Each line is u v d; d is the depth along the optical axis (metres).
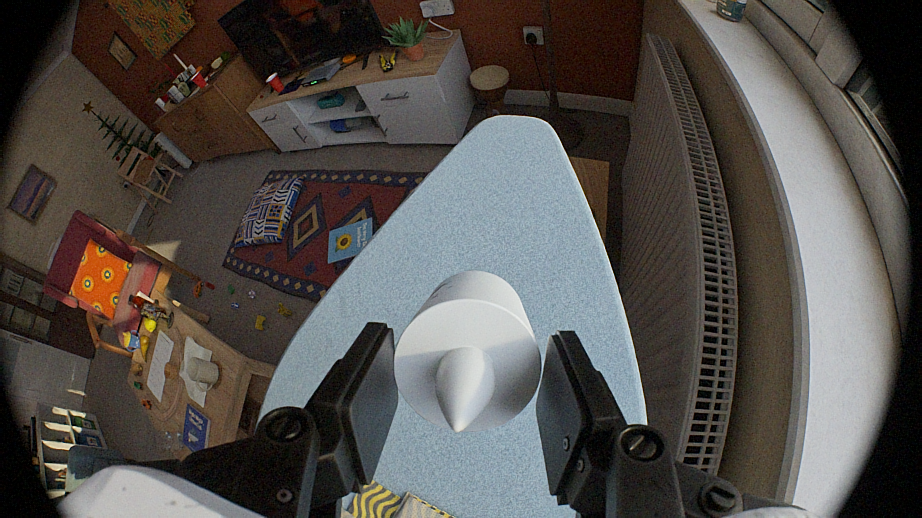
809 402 0.121
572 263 0.260
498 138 0.341
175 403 0.835
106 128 2.059
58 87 1.243
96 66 1.498
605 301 0.239
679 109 0.452
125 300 1.323
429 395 0.093
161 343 1.005
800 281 0.165
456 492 0.205
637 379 0.208
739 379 0.283
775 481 0.139
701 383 0.286
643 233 0.698
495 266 0.278
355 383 0.063
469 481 0.207
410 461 0.224
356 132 1.727
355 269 0.315
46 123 1.248
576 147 1.380
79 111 1.612
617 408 0.062
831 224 0.162
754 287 0.293
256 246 1.672
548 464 0.069
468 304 0.089
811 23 0.170
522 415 0.220
